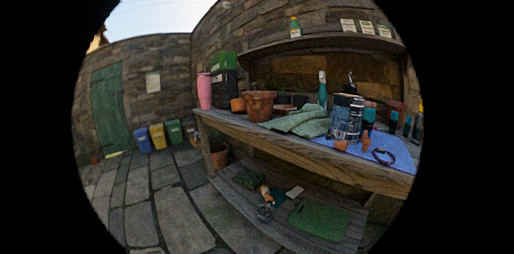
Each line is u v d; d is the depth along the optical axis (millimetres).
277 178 951
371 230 259
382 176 106
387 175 96
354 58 431
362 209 401
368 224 341
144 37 1448
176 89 2341
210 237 589
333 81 585
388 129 251
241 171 1025
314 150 230
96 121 1038
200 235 591
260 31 877
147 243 329
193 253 415
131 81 1577
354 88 246
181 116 2555
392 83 269
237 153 1616
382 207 295
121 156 1481
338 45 436
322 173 256
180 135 2235
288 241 401
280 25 720
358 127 199
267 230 498
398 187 72
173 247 410
